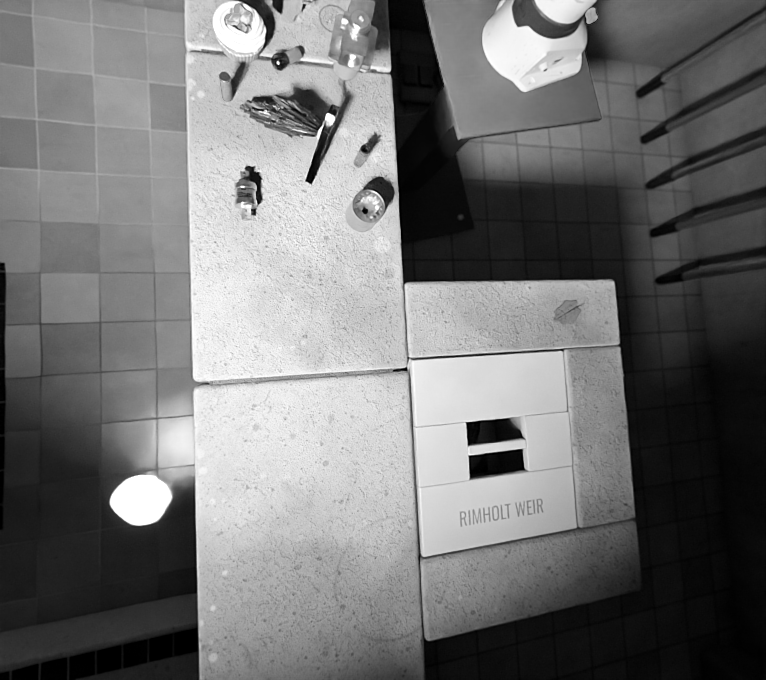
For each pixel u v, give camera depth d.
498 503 0.671
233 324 0.592
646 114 1.913
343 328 0.630
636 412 1.774
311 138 0.641
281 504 0.589
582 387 0.725
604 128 1.848
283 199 0.623
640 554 1.724
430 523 0.641
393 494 0.630
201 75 0.608
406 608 0.621
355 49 0.539
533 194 1.731
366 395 0.631
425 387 0.656
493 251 1.664
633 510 0.732
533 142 1.750
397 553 0.624
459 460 0.660
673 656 1.726
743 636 1.792
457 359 0.673
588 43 1.771
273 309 0.607
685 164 1.948
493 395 0.683
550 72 0.905
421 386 0.654
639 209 1.861
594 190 1.808
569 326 0.728
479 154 1.682
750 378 1.736
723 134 1.806
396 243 0.662
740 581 1.797
